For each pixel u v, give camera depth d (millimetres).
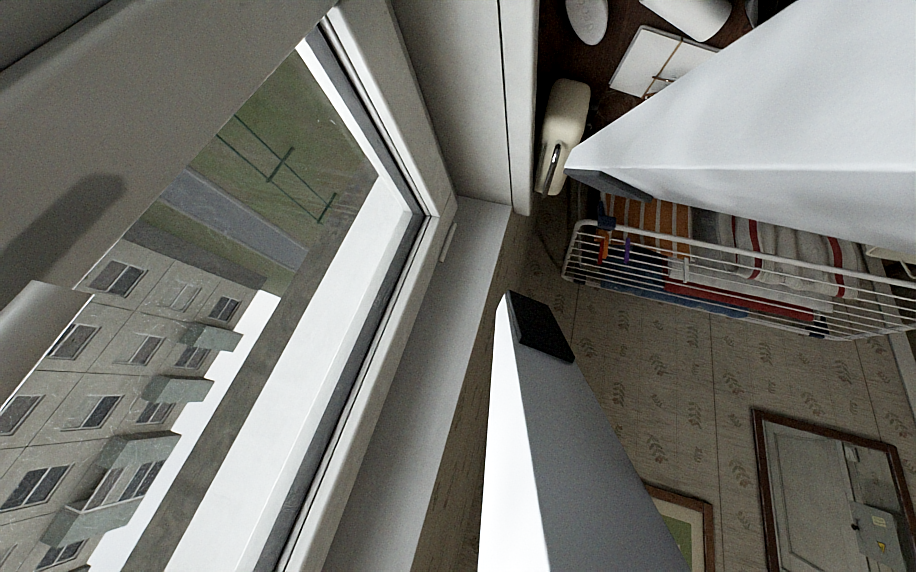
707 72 50
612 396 1199
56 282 139
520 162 563
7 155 121
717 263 1065
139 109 155
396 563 433
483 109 476
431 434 503
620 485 53
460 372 545
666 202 1077
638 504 51
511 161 567
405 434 504
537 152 593
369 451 495
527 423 58
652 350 1272
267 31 208
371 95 344
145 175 161
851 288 860
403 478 477
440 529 589
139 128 156
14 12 129
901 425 1125
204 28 174
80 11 146
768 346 1264
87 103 138
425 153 466
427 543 502
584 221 924
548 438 56
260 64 207
